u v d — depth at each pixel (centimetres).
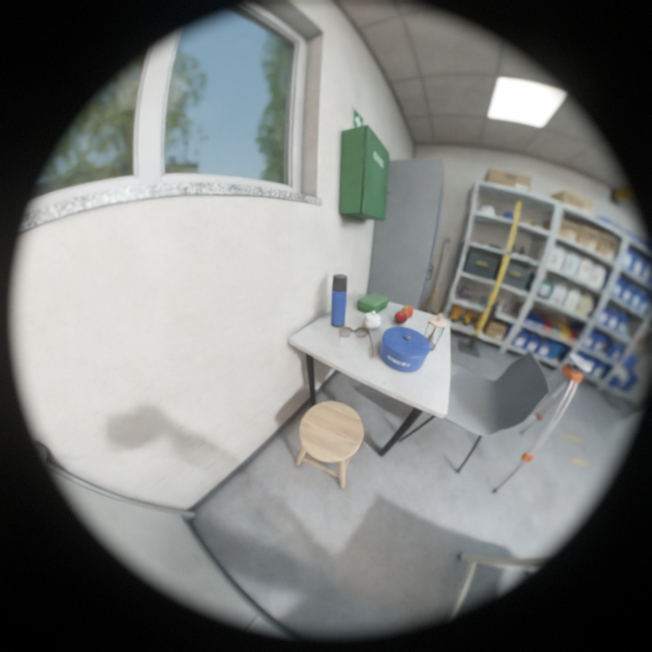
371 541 40.3
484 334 177.7
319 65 28.2
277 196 46.7
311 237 68.4
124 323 22.3
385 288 136.4
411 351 54.0
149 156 17.9
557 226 75.8
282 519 49.2
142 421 26.7
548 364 130.6
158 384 31.3
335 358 63.0
